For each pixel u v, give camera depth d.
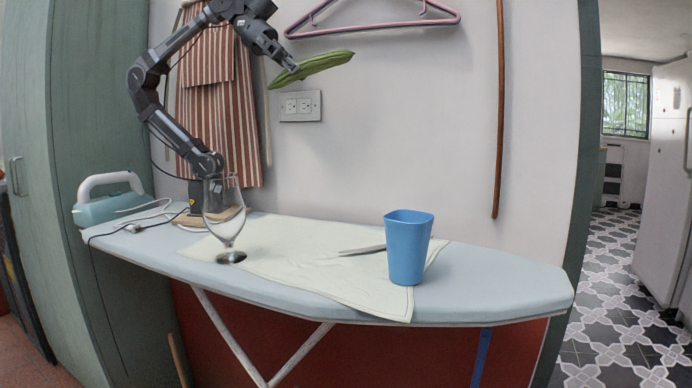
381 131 0.740
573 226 0.612
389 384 0.870
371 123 0.745
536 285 0.452
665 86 1.606
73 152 0.792
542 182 0.627
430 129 0.697
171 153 1.020
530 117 0.612
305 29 0.758
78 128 0.798
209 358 1.176
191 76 0.864
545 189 0.627
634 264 2.030
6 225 1.036
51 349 1.218
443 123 0.684
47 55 0.665
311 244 0.645
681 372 1.041
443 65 0.658
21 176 0.876
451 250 0.606
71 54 0.734
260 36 0.634
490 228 0.688
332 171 0.806
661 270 1.604
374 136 0.748
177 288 1.154
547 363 0.681
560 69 0.567
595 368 1.267
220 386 1.197
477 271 0.513
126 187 0.980
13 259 1.066
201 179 0.755
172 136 0.744
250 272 0.519
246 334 1.050
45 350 1.176
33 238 0.921
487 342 0.642
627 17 2.237
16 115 0.826
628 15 2.185
